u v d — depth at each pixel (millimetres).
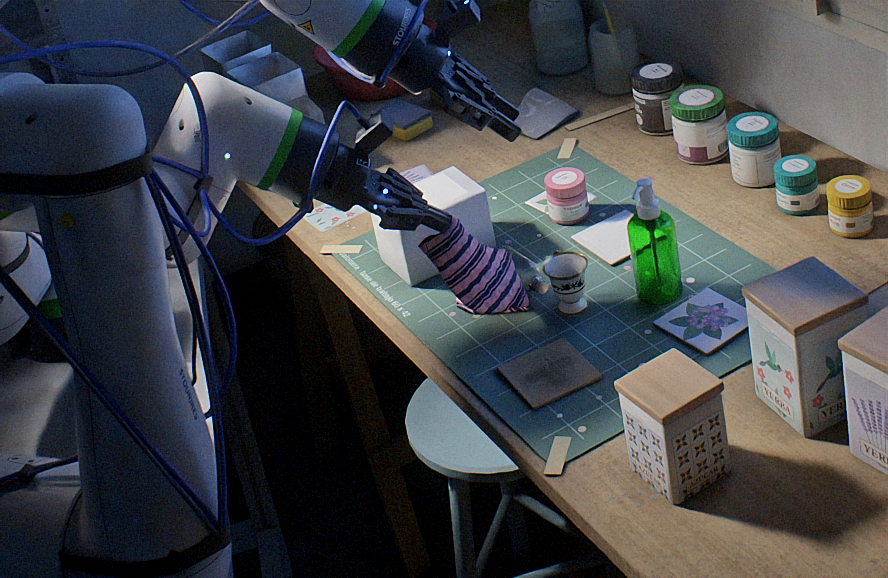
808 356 1540
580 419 1662
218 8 3182
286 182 1731
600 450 1614
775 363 1584
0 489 1402
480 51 2630
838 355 1560
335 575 2580
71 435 1873
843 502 1485
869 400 1485
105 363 1287
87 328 1280
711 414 1510
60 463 1392
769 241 1933
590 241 1985
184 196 1678
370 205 1759
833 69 2094
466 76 1757
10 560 1368
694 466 1515
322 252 2082
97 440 1304
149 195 1286
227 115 1706
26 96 1271
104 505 1314
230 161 1712
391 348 2807
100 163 1241
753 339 1615
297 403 3047
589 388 1710
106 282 1265
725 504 1509
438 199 1976
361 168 1760
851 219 1894
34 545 1360
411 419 2221
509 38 2662
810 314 1536
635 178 2136
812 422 1572
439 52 1709
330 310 2443
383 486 2502
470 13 1696
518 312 1872
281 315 3356
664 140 2225
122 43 1434
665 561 1451
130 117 1260
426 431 2190
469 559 2221
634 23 2538
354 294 1990
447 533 2630
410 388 3032
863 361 1469
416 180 2234
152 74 3143
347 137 2405
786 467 1543
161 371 1308
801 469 1537
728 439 1597
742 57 2284
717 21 2311
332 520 2709
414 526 2532
